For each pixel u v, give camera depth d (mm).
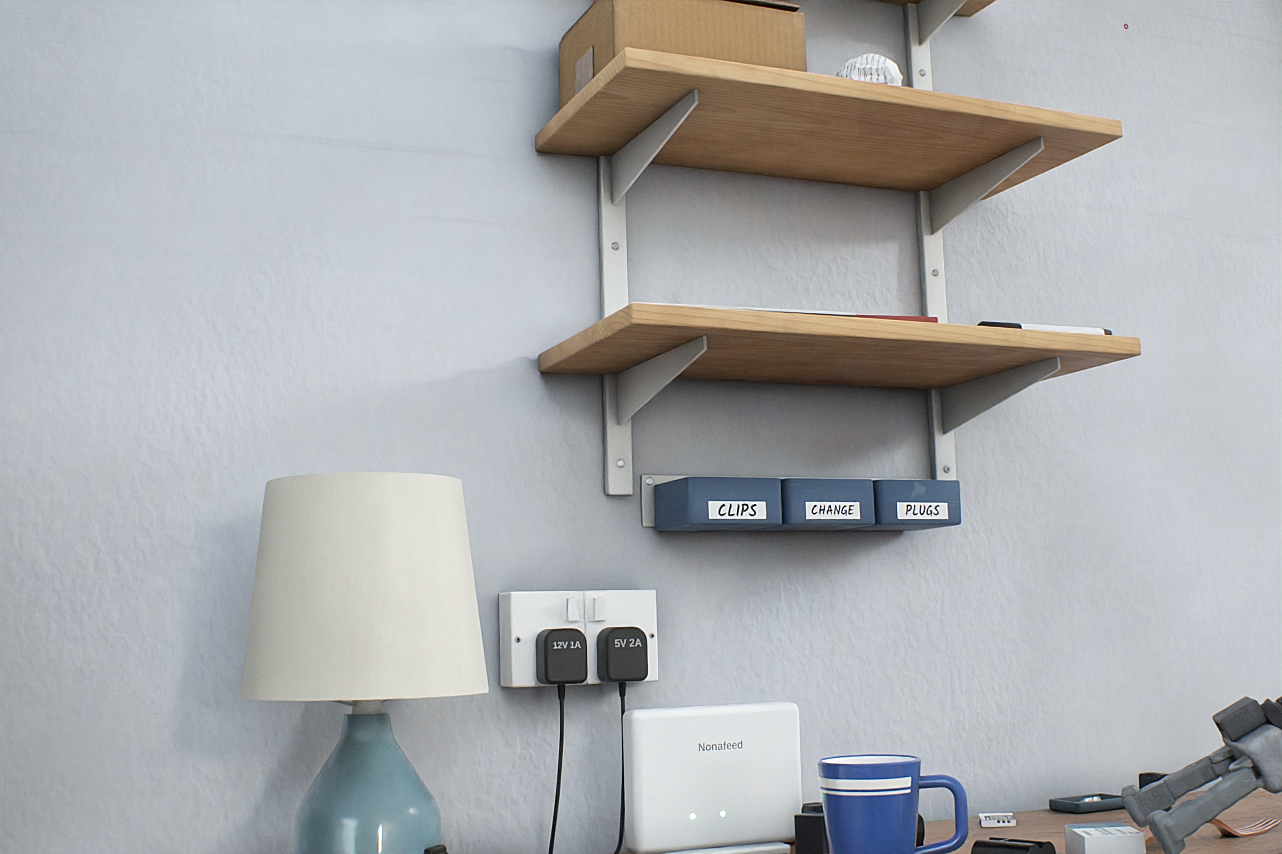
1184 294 1772
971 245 1653
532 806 1365
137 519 1261
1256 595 1753
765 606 1489
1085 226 1723
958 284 1638
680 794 1306
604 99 1316
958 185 1574
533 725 1376
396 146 1401
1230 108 1849
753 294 1533
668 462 1468
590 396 1445
